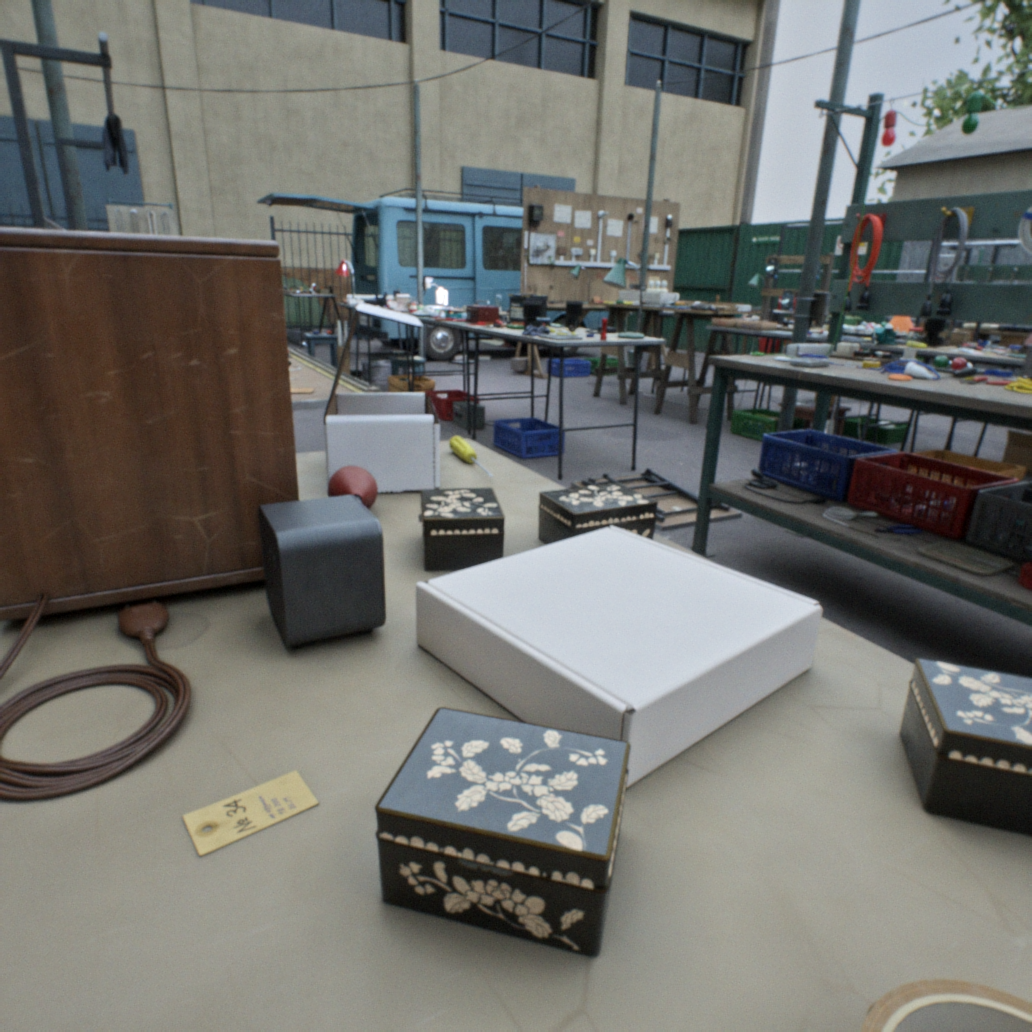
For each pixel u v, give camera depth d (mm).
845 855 345
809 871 335
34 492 504
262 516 534
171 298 508
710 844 350
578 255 7604
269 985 274
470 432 4744
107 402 508
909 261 7272
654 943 296
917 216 2393
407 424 867
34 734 416
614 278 3564
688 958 290
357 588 512
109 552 540
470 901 296
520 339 3743
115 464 523
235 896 312
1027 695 390
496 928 298
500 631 445
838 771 405
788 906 316
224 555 582
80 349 491
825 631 570
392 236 8058
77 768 382
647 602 492
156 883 318
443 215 8282
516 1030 260
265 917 303
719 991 277
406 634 545
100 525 531
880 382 1960
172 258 500
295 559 482
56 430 499
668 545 747
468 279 8611
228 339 534
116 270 487
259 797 370
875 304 2569
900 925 308
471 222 8463
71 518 520
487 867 285
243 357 543
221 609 576
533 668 420
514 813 292
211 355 531
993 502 2022
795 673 496
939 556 1979
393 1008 267
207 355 530
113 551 541
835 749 425
